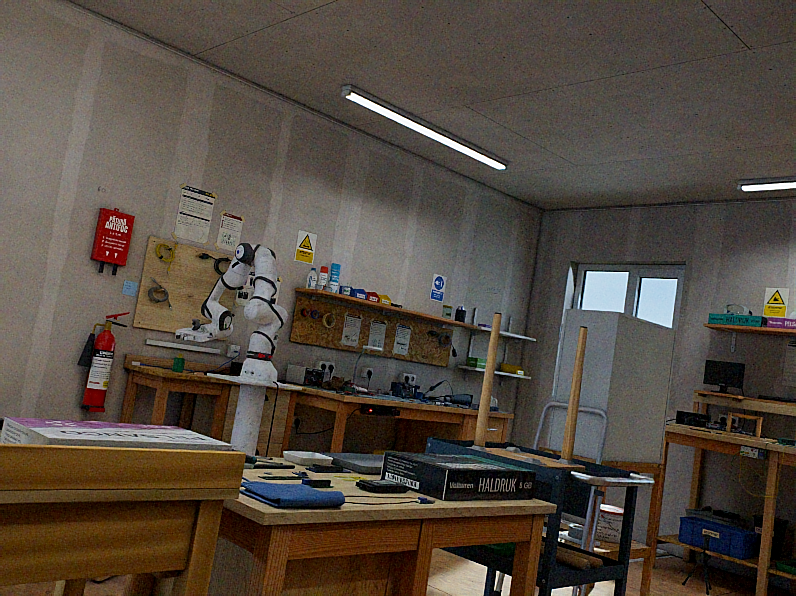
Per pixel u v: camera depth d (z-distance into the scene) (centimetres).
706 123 408.9
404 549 157.8
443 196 573.7
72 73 382.3
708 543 442.9
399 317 547.2
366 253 522.6
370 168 521.8
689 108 392.2
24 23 366.2
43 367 378.6
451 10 326.1
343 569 154.0
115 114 398.0
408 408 467.9
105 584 295.5
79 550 113.0
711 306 541.3
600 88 383.8
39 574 109.3
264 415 420.7
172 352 425.8
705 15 299.2
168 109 418.1
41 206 374.7
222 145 442.0
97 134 392.0
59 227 380.9
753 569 492.9
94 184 391.9
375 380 533.6
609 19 313.3
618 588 226.1
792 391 494.3
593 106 408.8
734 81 353.4
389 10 334.9
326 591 151.1
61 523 111.0
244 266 389.0
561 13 314.3
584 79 375.8
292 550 137.8
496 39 346.9
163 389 379.1
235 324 453.1
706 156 460.9
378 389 487.9
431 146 525.8
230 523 144.7
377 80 419.2
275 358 474.1
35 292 374.4
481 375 614.1
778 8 286.8
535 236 656.3
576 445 360.4
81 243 388.7
